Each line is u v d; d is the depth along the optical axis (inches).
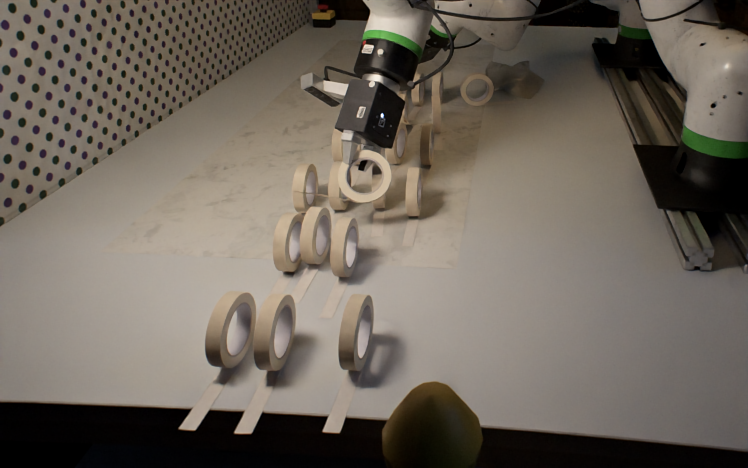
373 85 38.47
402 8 38.84
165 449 46.44
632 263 36.89
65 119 45.26
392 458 13.74
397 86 40.05
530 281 35.11
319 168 48.13
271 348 27.32
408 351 29.92
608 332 31.34
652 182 42.69
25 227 40.12
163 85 57.09
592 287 34.69
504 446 26.34
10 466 56.04
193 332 31.11
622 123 57.69
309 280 34.93
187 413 27.01
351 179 46.41
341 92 41.00
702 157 41.31
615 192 45.09
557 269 36.21
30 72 42.03
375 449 27.54
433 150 49.77
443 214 41.82
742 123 39.49
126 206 42.57
